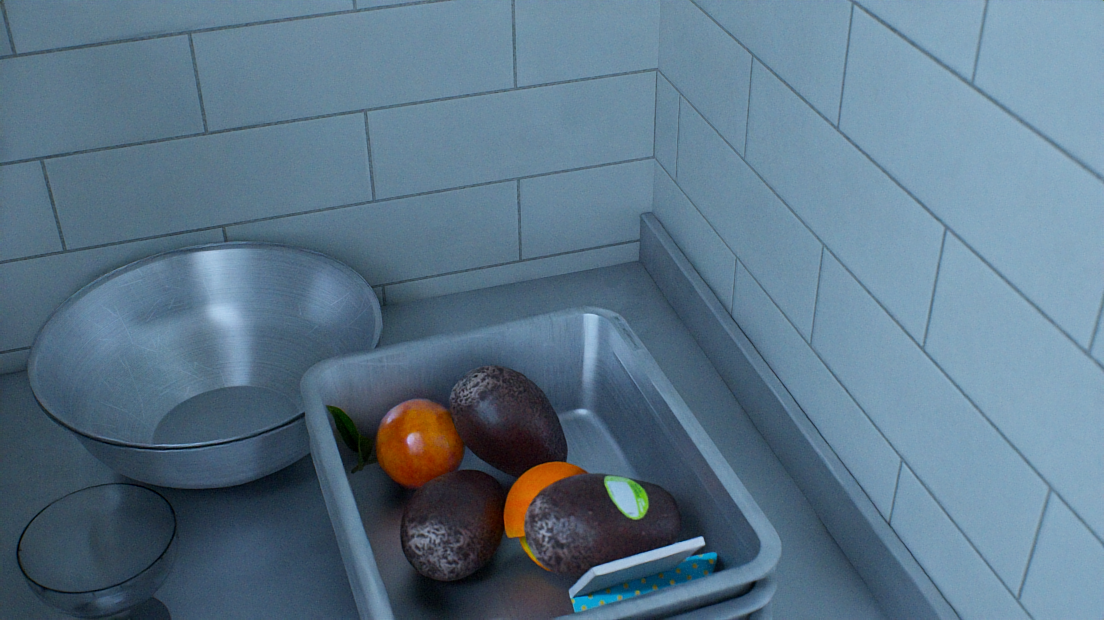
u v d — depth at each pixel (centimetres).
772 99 104.2
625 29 125.0
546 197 132.9
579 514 81.5
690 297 126.1
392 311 132.2
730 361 118.9
